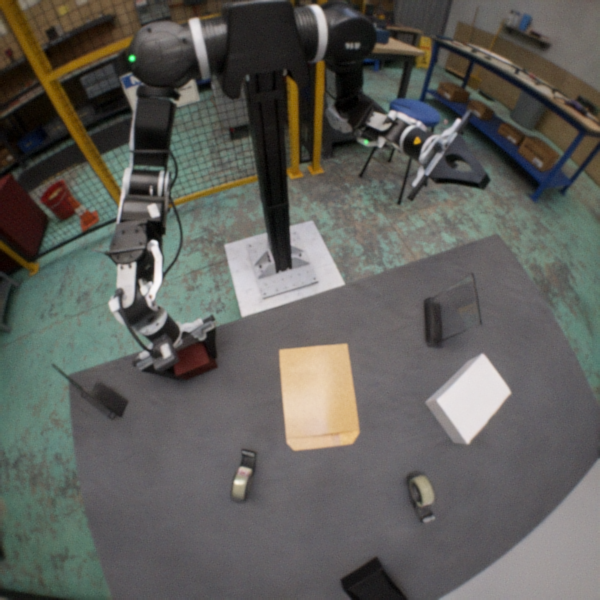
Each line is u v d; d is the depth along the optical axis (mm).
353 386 495
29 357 1229
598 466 329
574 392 442
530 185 1938
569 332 1233
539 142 1722
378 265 1486
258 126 430
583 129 1106
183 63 274
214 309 1377
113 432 446
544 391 455
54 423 1053
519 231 1633
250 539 360
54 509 822
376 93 2747
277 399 487
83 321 1351
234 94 342
